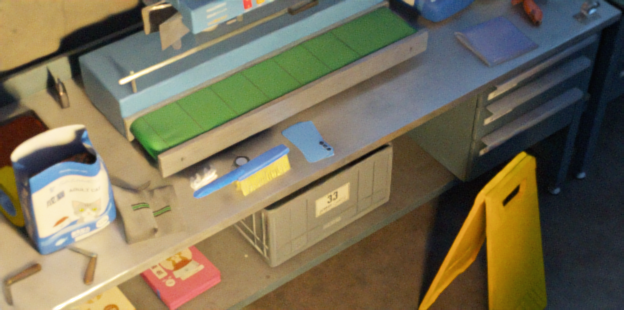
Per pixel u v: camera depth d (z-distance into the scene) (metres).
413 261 3.397
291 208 3.018
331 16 2.849
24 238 2.415
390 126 2.699
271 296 3.291
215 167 2.588
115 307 2.994
